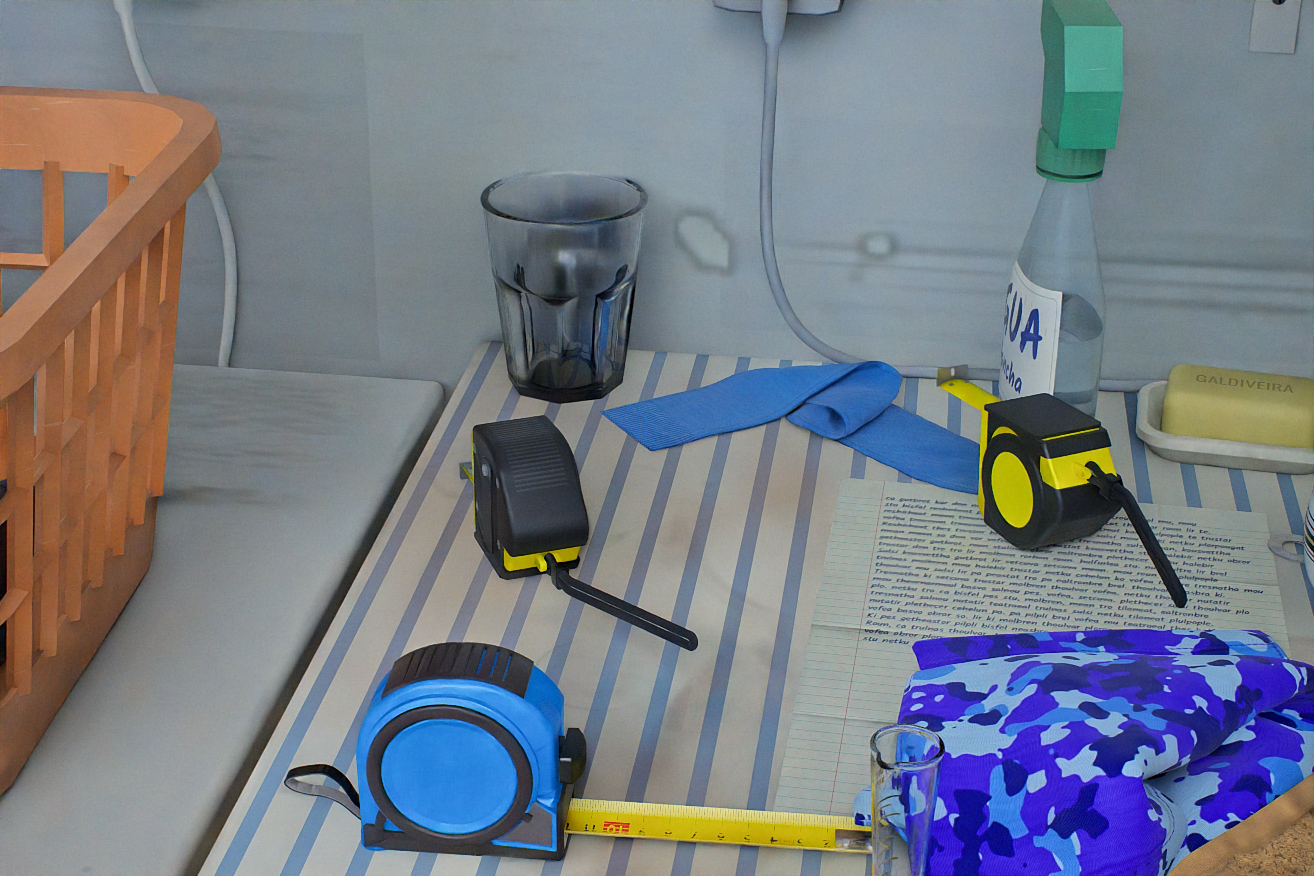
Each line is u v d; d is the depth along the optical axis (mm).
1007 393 1151
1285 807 830
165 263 1027
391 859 831
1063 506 1011
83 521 942
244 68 1257
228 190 1291
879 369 1199
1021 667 876
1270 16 1162
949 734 851
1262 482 1124
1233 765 850
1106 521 1039
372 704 816
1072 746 812
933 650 961
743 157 1240
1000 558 1046
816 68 1212
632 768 886
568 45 1225
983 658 955
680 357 1259
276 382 1294
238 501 1157
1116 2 1175
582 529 1003
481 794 813
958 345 1271
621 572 1032
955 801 826
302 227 1295
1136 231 1228
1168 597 1014
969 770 833
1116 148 1209
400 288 1303
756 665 958
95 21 1257
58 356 873
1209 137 1199
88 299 858
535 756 806
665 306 1285
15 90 1065
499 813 815
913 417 1184
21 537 871
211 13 1246
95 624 1003
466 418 1182
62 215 1075
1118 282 1242
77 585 953
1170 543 1061
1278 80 1181
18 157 1067
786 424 1180
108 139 1060
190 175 981
